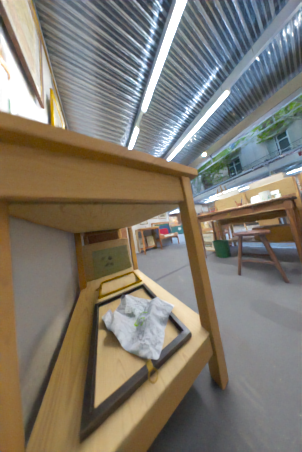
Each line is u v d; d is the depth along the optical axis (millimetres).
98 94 1164
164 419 243
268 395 318
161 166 322
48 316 405
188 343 342
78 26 764
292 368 364
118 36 841
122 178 279
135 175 302
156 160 312
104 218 470
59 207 250
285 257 1227
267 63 1162
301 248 851
